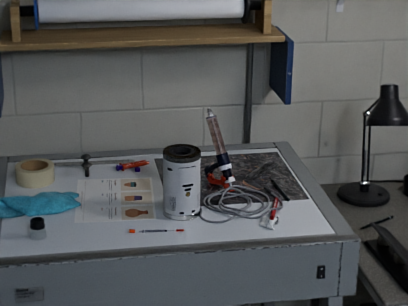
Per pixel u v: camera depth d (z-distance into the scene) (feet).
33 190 7.853
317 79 9.240
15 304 6.661
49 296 6.686
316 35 9.050
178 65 8.912
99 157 8.616
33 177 7.852
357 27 9.096
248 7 8.257
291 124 9.386
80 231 7.099
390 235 7.956
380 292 7.355
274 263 6.927
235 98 9.159
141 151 8.763
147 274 6.763
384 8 9.068
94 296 6.755
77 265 6.627
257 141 9.392
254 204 7.622
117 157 8.622
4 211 7.411
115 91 8.900
